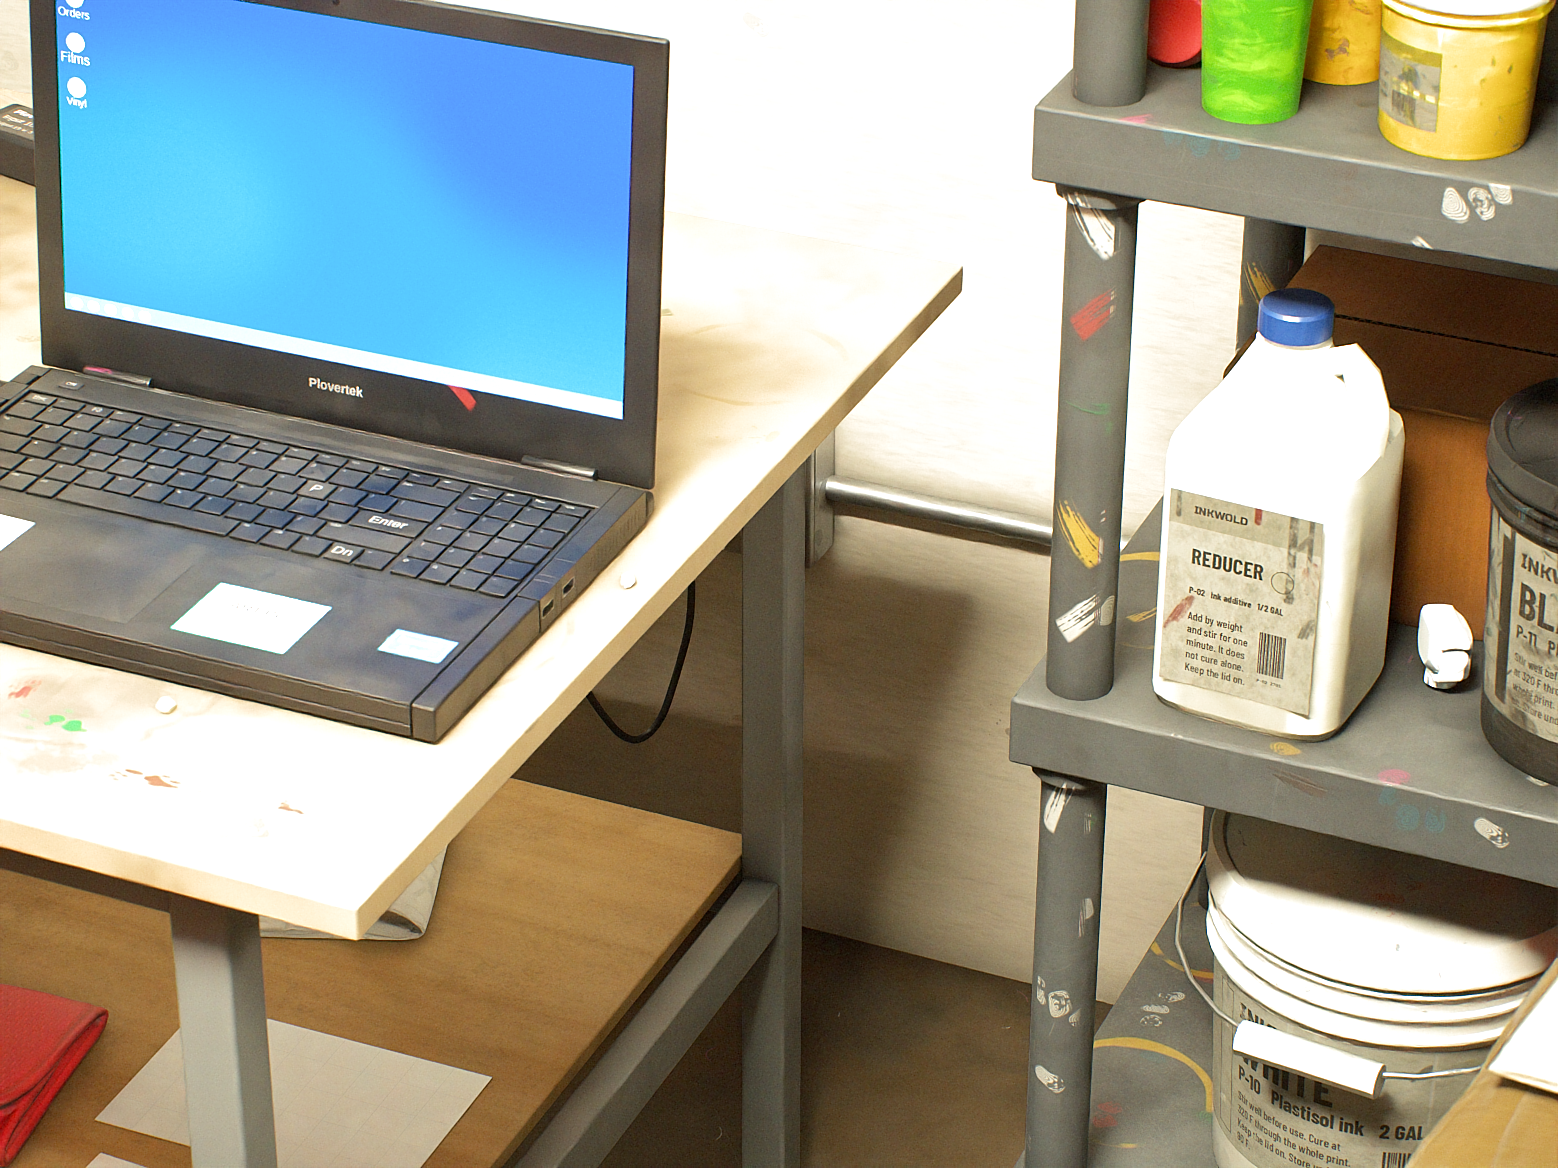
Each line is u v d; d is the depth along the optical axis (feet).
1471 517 7.562
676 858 8.408
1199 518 7.201
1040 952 7.807
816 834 9.829
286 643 6.283
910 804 9.664
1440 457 7.528
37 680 6.316
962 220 8.844
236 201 6.893
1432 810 7.216
